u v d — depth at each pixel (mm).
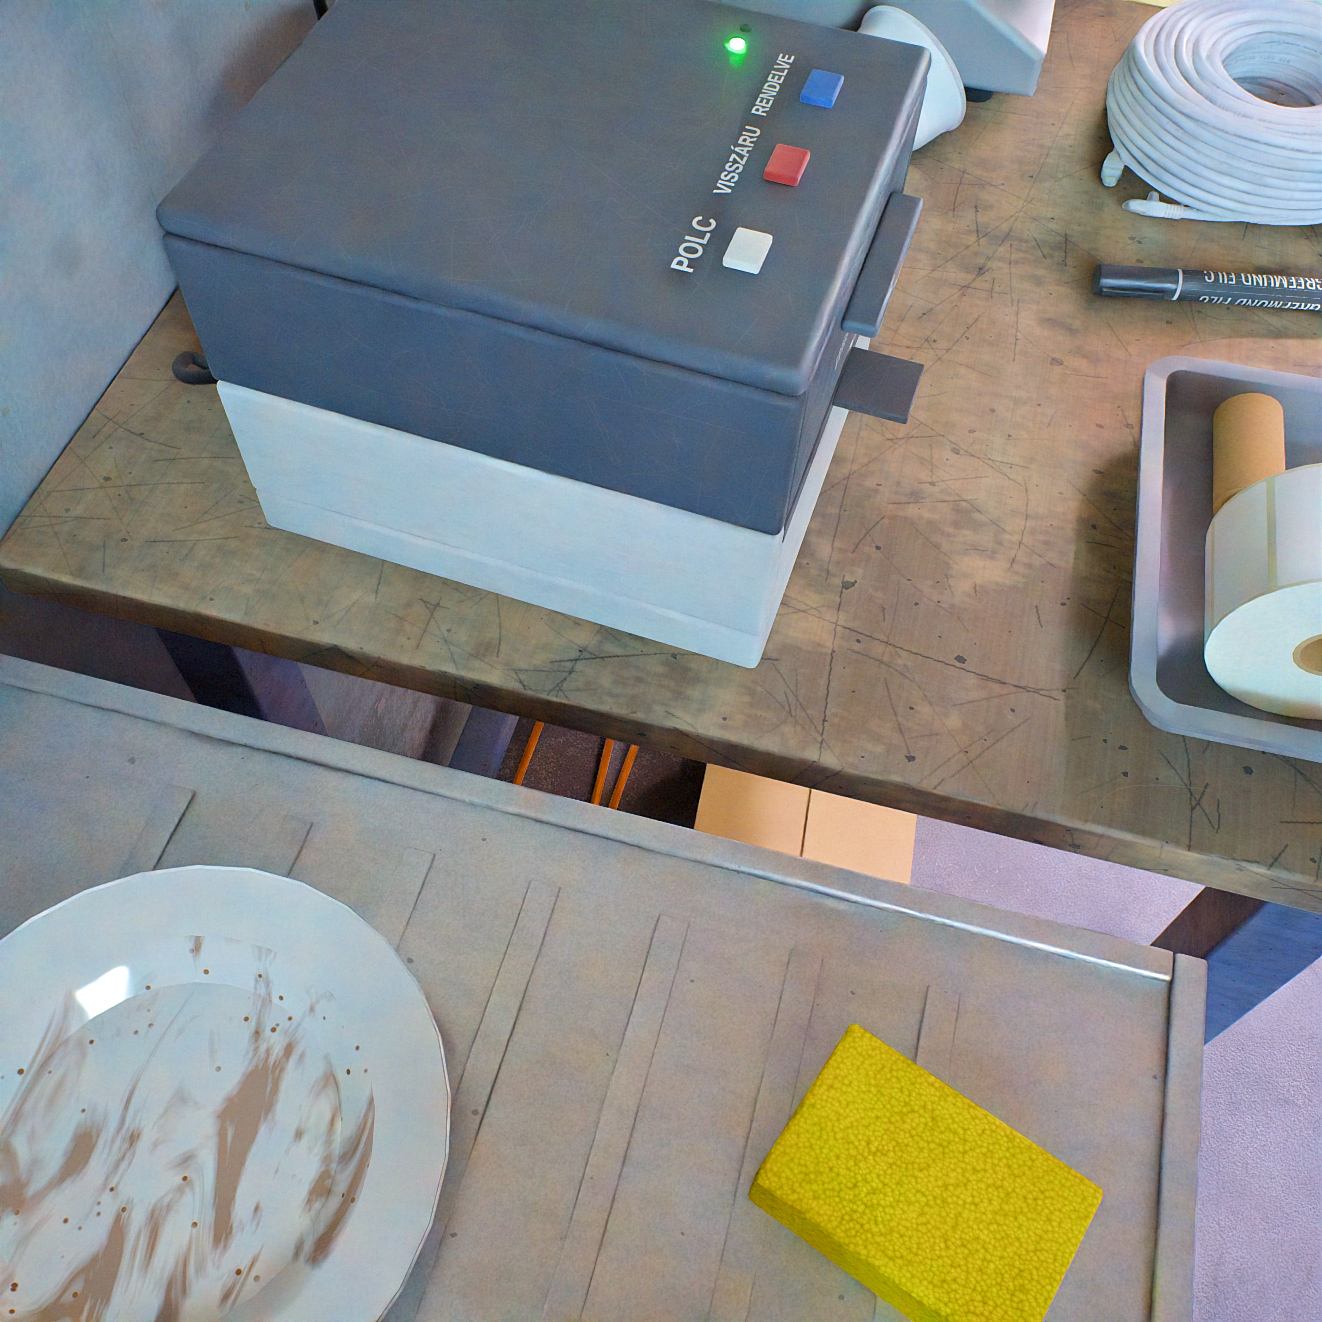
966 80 766
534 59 497
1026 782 533
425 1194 398
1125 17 836
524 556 541
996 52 747
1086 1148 425
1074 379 659
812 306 425
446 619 576
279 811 491
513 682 558
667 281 430
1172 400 634
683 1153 424
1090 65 807
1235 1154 1265
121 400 648
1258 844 518
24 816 489
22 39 543
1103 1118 431
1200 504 611
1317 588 477
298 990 440
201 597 582
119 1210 409
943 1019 447
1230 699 553
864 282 470
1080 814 525
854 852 1265
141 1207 409
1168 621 574
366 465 525
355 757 498
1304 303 679
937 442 635
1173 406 637
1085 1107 433
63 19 564
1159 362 624
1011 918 464
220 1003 445
